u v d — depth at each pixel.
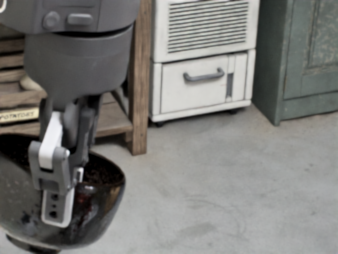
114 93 3.308
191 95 3.067
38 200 0.793
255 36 3.046
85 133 0.740
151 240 2.645
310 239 2.674
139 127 2.942
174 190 2.845
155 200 2.800
